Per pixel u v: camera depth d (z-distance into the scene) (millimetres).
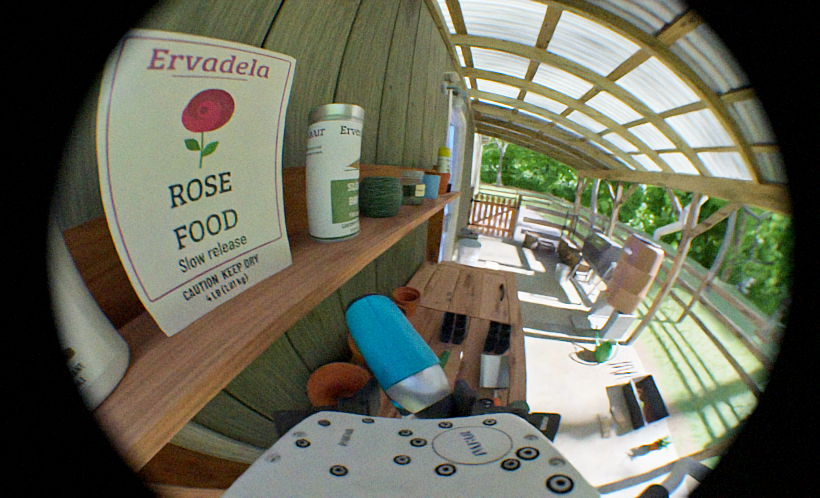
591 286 2498
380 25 240
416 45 456
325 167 197
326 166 197
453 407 97
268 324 98
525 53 601
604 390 771
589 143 1827
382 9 192
